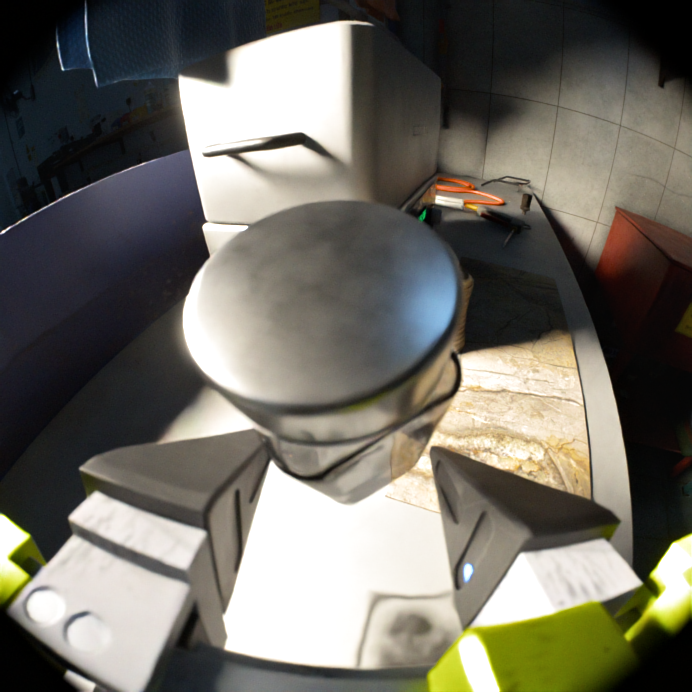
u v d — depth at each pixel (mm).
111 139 1407
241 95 173
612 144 691
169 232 351
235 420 251
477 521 58
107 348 305
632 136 628
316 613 140
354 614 139
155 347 329
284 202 224
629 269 701
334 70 144
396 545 172
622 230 752
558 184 891
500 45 650
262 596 147
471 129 909
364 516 189
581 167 807
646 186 705
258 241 53
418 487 199
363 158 183
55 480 190
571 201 905
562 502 51
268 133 188
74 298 250
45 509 166
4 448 181
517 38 606
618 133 653
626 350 677
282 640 126
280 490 204
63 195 1735
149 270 340
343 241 50
